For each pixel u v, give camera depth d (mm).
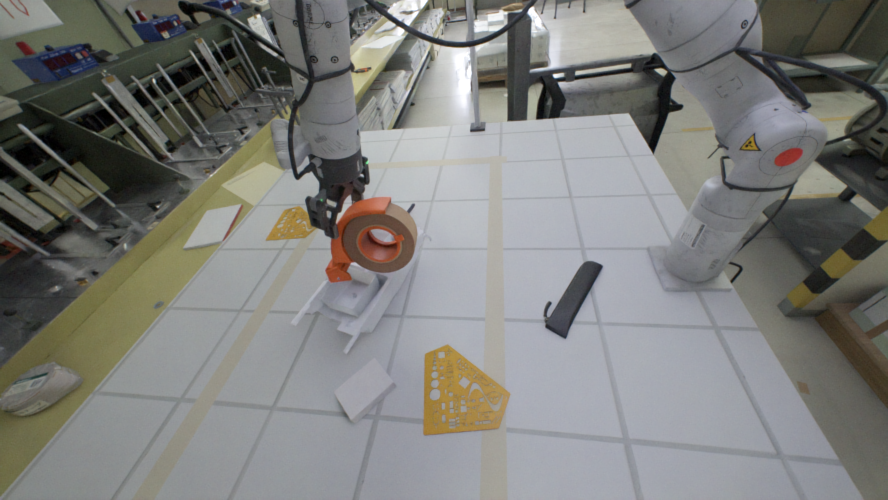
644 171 928
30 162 1334
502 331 629
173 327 740
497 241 803
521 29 1431
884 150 1335
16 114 1181
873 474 1095
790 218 1735
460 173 1041
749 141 442
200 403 603
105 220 1161
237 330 711
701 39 361
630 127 1109
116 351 881
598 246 751
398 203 968
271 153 1631
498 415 523
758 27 360
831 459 438
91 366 857
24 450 722
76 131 1268
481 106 3595
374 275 689
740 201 493
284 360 644
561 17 5900
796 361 1366
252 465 519
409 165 1115
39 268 1089
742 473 438
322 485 488
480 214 885
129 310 983
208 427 570
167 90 1740
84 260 1090
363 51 2851
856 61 2726
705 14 344
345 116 392
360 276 719
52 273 1061
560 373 559
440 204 939
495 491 457
